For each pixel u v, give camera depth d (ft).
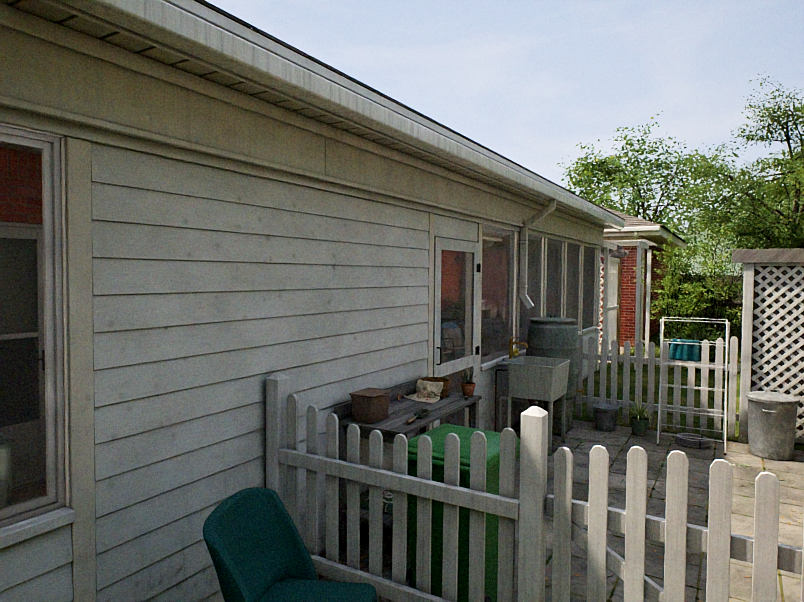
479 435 7.805
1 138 6.380
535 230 22.517
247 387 9.452
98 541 7.277
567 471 7.189
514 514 7.447
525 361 19.709
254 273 9.521
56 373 6.922
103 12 5.921
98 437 7.237
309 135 10.424
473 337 17.490
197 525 8.633
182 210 8.252
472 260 17.350
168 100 7.840
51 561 6.774
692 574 10.646
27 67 6.283
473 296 17.447
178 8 6.484
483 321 18.580
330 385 11.412
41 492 6.785
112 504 7.426
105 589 7.392
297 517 9.610
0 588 6.303
